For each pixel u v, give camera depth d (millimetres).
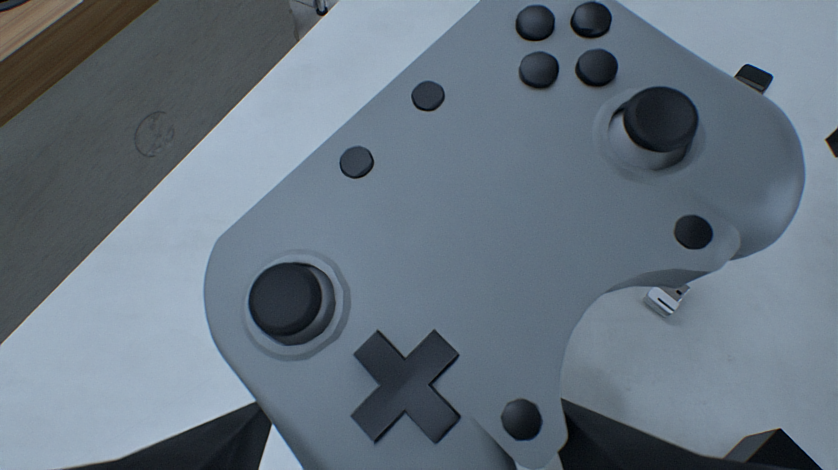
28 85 309
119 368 236
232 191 284
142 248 267
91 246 416
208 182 287
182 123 446
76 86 346
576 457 111
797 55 332
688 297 251
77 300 253
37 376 235
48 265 388
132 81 383
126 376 234
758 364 235
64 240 391
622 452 94
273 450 218
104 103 370
